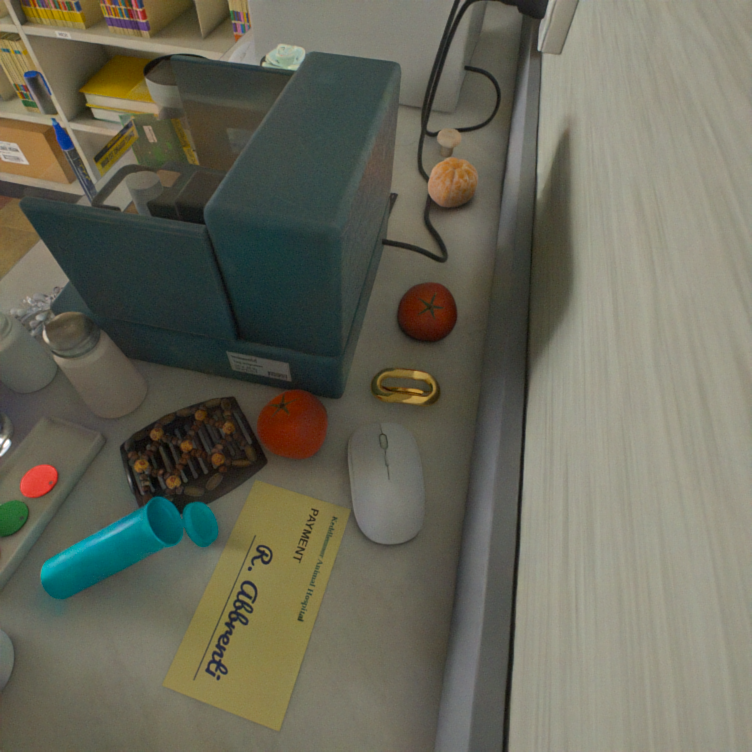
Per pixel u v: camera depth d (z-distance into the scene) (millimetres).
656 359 176
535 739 206
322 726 316
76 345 366
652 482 160
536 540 265
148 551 327
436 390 459
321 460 428
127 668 331
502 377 368
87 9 1375
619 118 282
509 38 1000
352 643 345
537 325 377
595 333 245
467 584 325
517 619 266
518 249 453
